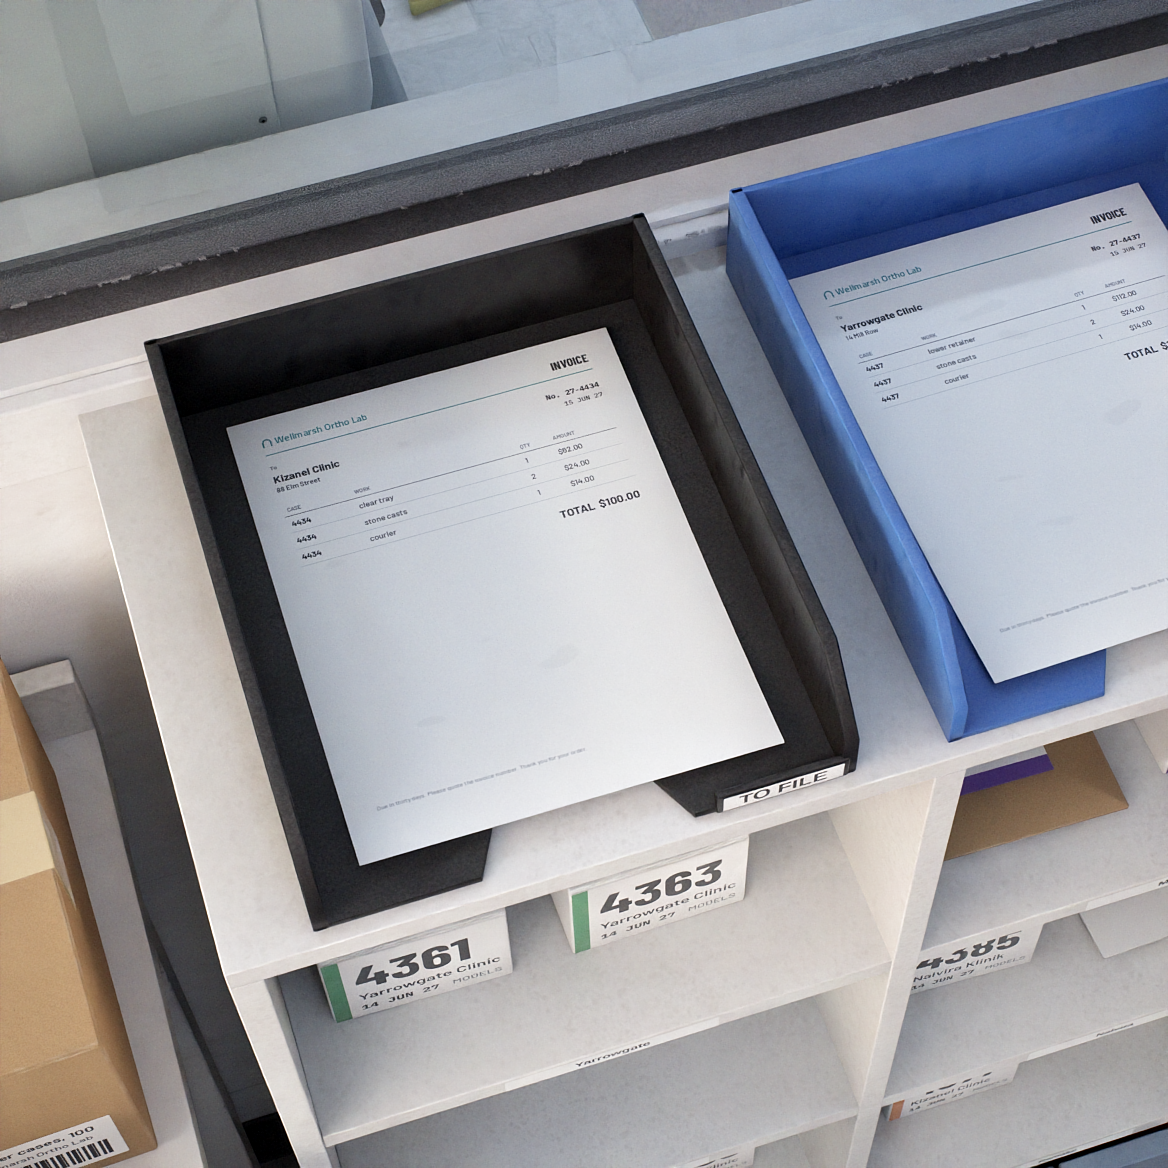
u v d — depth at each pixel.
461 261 1.153
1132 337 1.191
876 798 1.200
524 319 1.203
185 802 1.068
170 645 1.114
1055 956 1.517
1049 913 1.283
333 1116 1.229
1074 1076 1.733
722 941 1.277
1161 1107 1.719
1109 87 1.267
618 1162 1.452
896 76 1.240
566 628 1.108
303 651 1.105
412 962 1.219
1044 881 1.291
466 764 1.067
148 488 1.164
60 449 1.208
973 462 1.153
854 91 1.235
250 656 1.035
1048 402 1.171
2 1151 1.199
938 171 1.207
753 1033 1.495
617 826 1.056
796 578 1.048
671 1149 1.455
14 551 1.288
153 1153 1.269
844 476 1.116
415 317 1.174
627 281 1.203
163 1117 1.279
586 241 1.166
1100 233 1.227
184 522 1.152
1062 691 1.083
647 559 1.128
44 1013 1.144
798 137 1.251
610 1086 1.478
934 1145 1.708
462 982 1.260
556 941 1.280
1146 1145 1.726
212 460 1.167
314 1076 1.242
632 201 1.232
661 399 1.180
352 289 1.146
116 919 1.344
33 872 1.185
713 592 1.117
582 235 1.161
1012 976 1.511
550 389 1.182
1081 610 1.101
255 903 1.040
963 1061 1.481
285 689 1.095
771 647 1.100
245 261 1.197
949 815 1.124
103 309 1.194
